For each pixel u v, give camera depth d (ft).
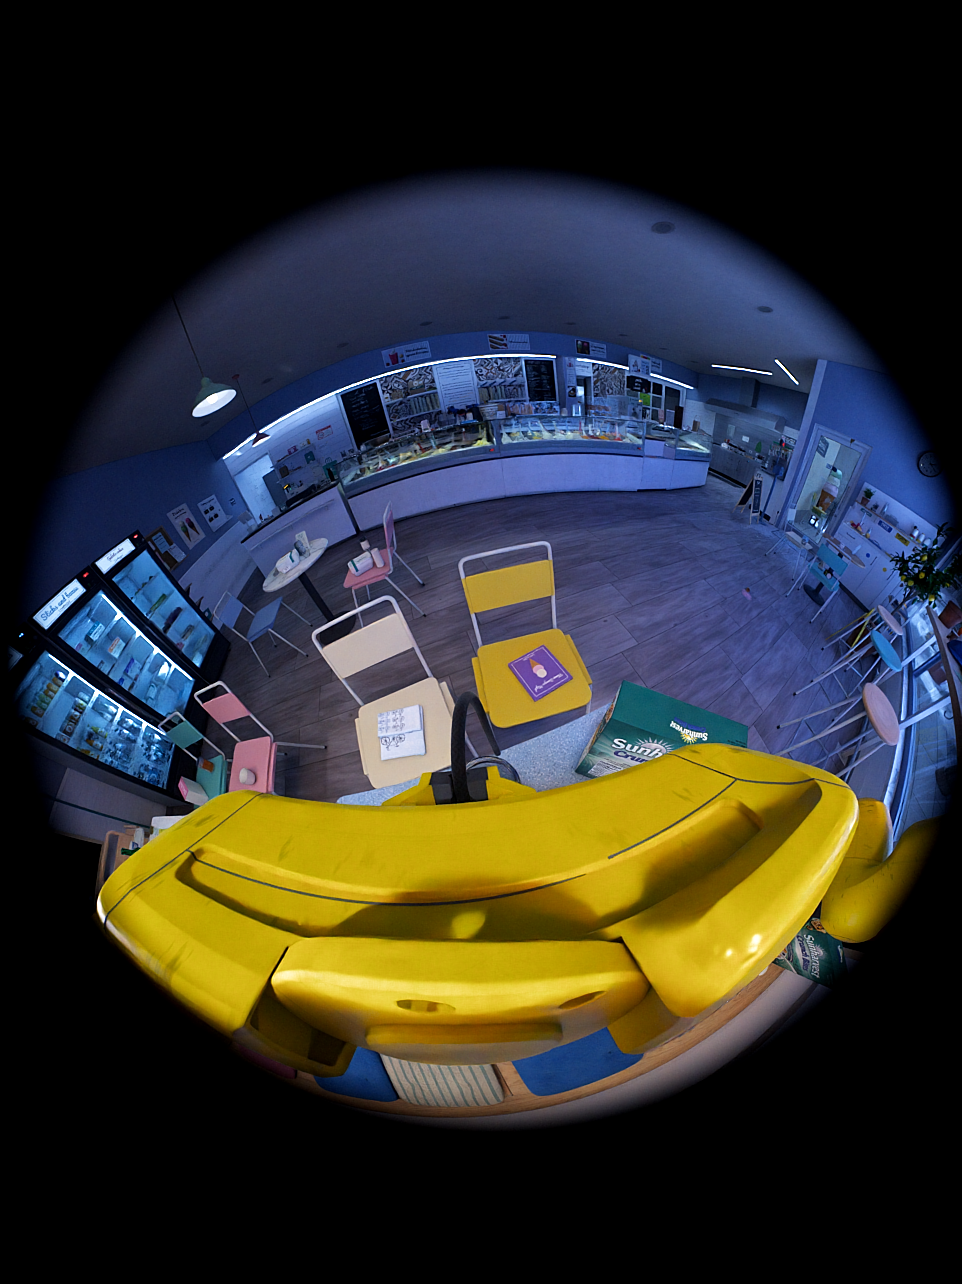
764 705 3.547
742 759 0.166
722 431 12.713
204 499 7.027
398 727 2.995
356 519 10.250
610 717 0.919
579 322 6.478
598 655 5.092
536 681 3.151
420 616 6.513
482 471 9.544
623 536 7.819
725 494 11.366
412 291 3.037
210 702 2.481
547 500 10.250
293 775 4.151
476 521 9.562
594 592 6.228
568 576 6.723
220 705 2.570
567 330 7.874
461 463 9.193
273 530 8.586
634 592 6.071
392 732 2.946
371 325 4.609
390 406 11.474
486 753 4.218
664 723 0.826
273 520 8.213
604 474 9.813
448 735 2.912
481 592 3.204
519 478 9.948
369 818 0.196
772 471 6.362
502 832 0.178
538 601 6.262
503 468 9.519
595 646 5.237
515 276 2.802
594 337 8.541
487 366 10.911
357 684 5.461
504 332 8.252
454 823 0.195
